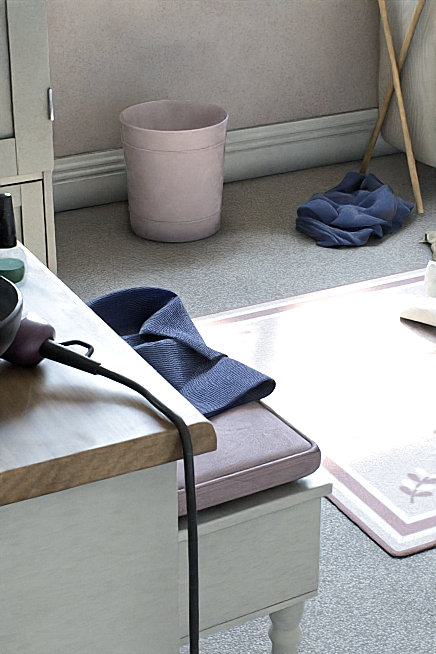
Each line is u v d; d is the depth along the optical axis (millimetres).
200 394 1577
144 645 994
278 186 3599
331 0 3586
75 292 3002
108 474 899
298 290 3008
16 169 2697
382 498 2254
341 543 2149
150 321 1671
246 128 3611
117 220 3385
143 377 977
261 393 1601
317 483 1509
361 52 3687
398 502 2243
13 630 936
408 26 3361
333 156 3750
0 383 969
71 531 928
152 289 1714
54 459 878
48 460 877
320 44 3621
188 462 909
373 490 2276
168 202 3201
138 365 993
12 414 930
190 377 1615
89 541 937
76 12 3284
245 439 1505
